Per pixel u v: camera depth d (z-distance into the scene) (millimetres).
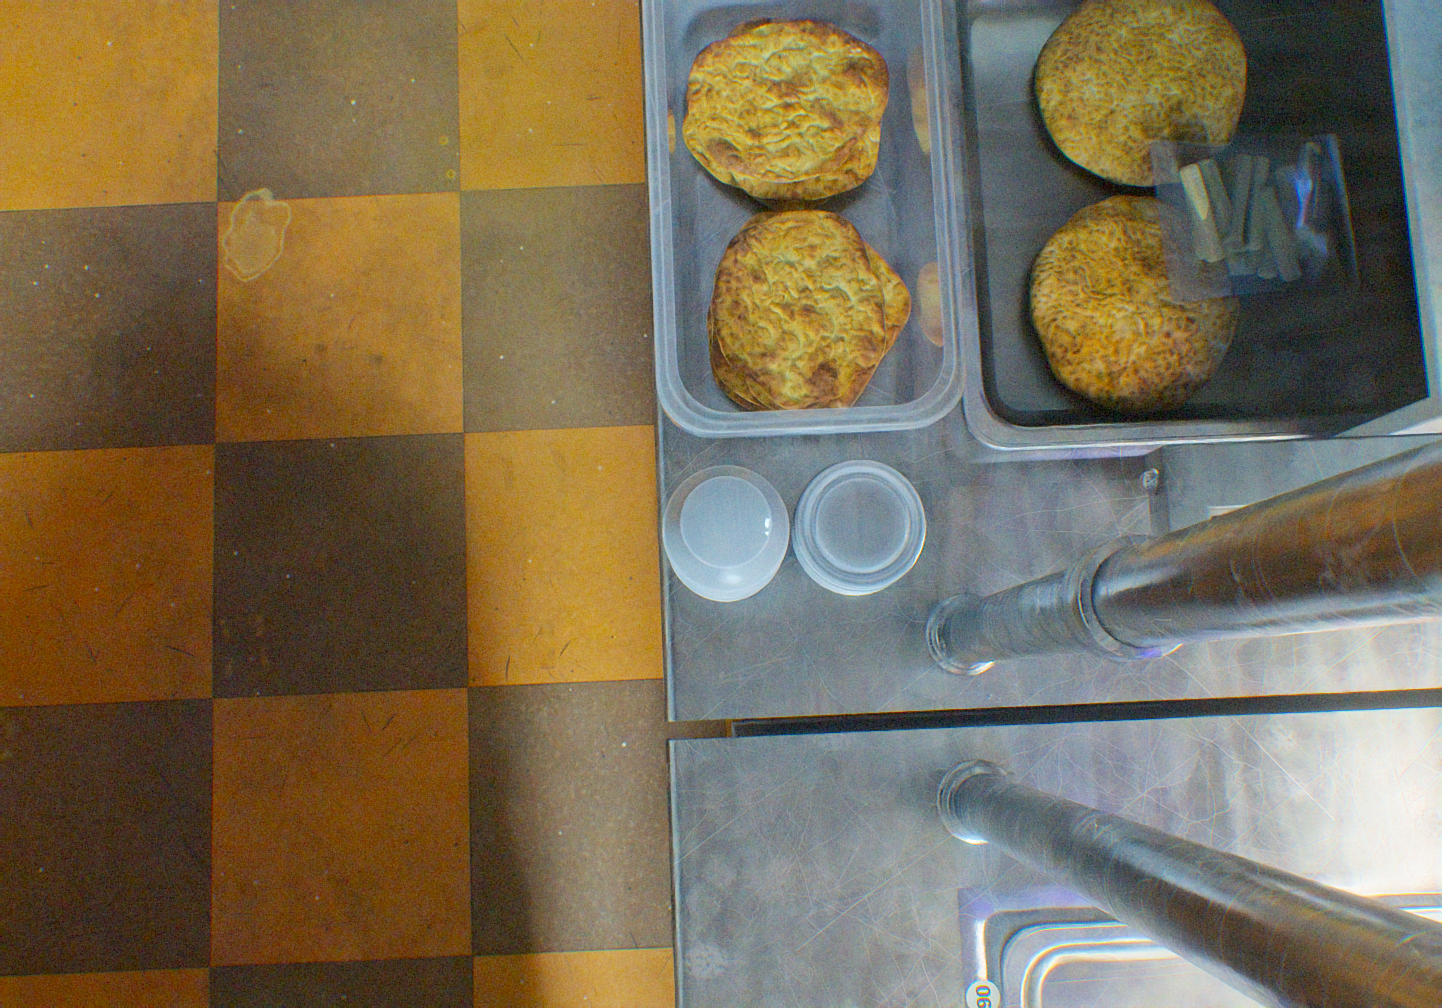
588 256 1738
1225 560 325
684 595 774
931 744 761
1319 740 760
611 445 1704
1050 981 801
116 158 1761
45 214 1751
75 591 1682
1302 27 883
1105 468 782
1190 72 846
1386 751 759
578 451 1703
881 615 771
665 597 775
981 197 869
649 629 1671
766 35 792
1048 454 784
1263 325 856
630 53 1776
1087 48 856
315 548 1688
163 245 1744
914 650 768
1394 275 860
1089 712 939
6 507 1698
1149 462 468
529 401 1712
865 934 747
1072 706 1655
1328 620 292
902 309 775
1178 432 782
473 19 1785
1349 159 871
